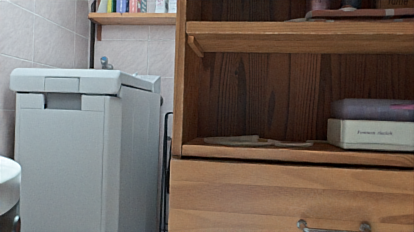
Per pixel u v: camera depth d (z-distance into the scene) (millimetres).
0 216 276
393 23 562
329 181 554
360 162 568
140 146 1477
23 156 1240
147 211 1619
